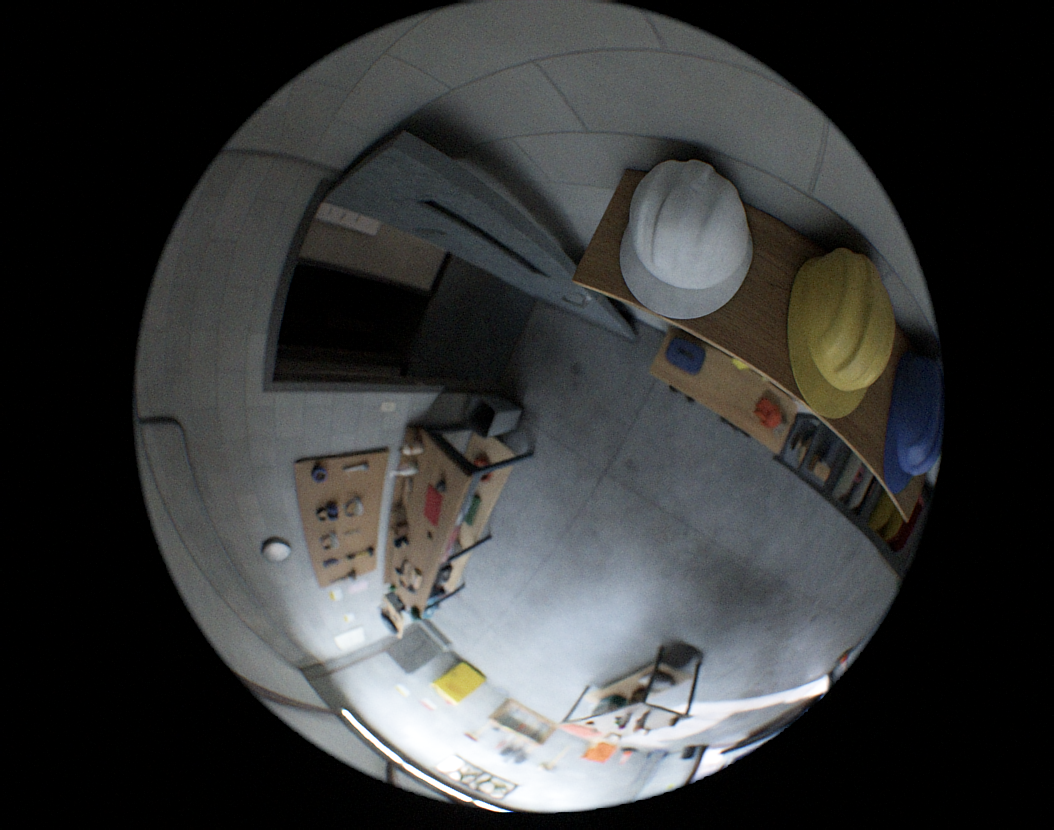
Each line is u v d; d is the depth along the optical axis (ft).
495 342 8.891
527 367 8.289
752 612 4.454
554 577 7.911
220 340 1.718
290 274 2.434
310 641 4.938
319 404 3.974
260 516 3.143
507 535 8.806
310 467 4.140
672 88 0.399
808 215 0.577
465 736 5.487
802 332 0.815
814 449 3.135
